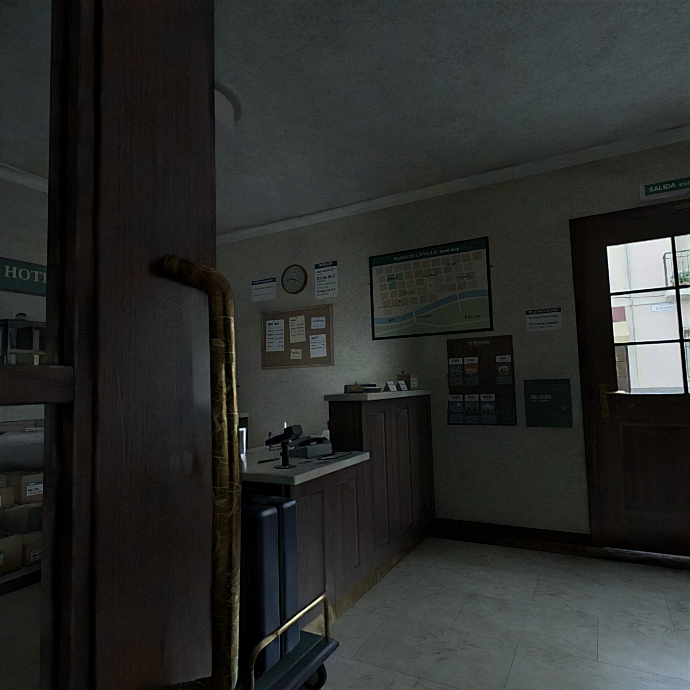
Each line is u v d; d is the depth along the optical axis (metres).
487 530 3.464
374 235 4.044
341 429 2.679
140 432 0.312
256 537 1.532
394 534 2.906
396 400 3.074
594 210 3.247
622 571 2.733
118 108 0.313
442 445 3.665
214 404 0.304
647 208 3.089
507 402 3.391
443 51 2.244
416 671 1.848
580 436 3.214
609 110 2.786
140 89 0.330
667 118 2.893
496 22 2.073
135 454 0.307
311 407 4.254
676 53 2.310
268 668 1.516
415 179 3.646
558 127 2.957
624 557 2.943
